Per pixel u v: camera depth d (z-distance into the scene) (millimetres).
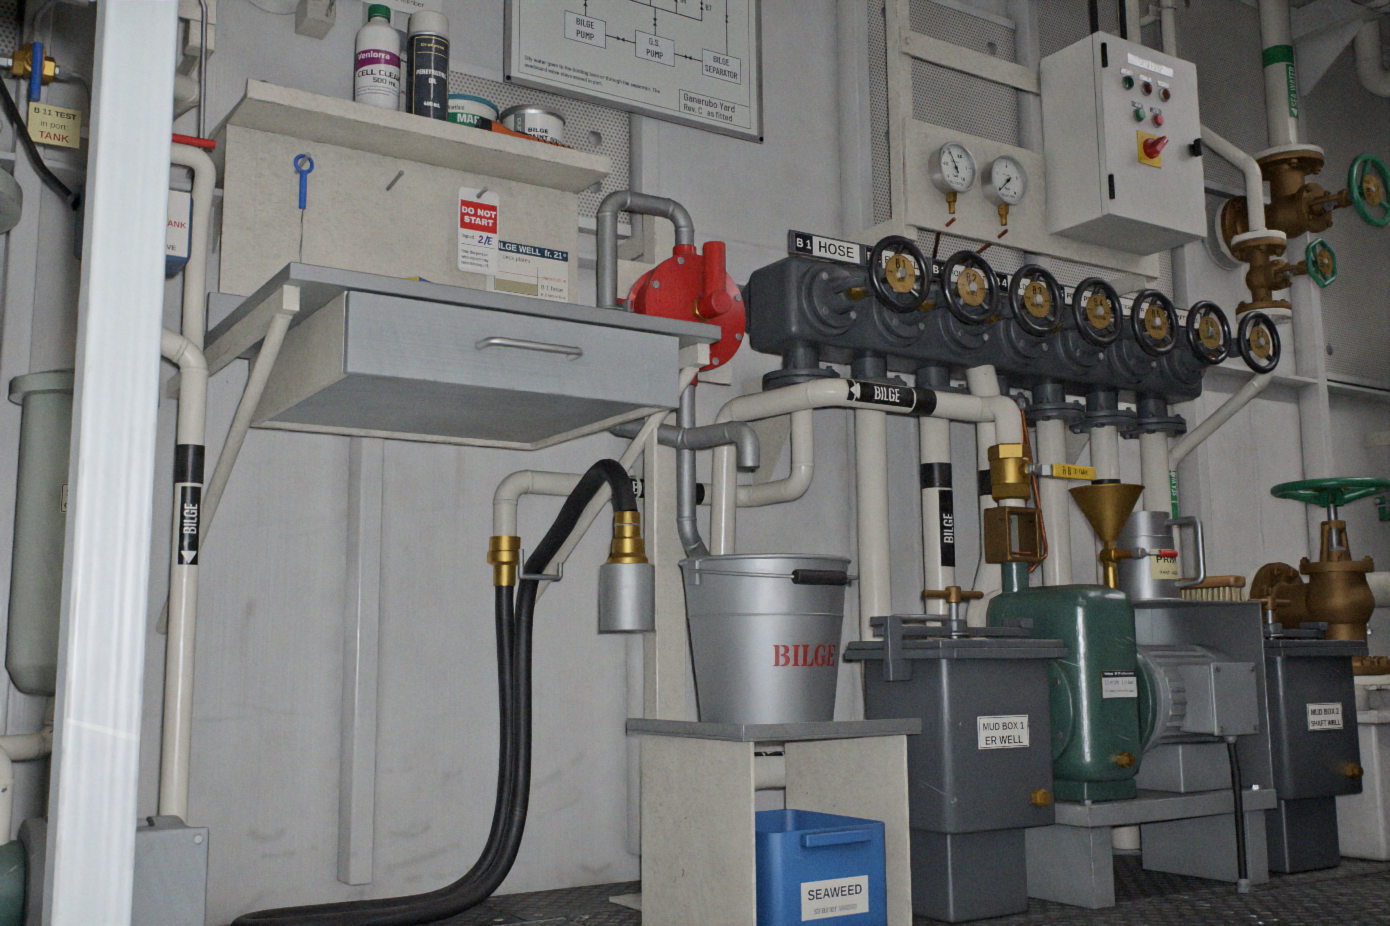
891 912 1989
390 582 2346
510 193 2257
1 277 2076
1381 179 4185
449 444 2438
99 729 547
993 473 2469
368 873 2191
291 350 1848
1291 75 3610
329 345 1704
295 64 2374
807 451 2487
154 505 2153
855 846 1926
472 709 2397
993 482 2468
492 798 2395
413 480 2392
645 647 2341
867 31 3032
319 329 1745
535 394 1780
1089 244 2853
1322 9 3890
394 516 2365
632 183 2689
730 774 1883
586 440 2591
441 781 2349
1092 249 2856
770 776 2267
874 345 2530
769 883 1851
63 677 550
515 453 2506
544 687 2477
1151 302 2672
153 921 1437
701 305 2286
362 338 1649
